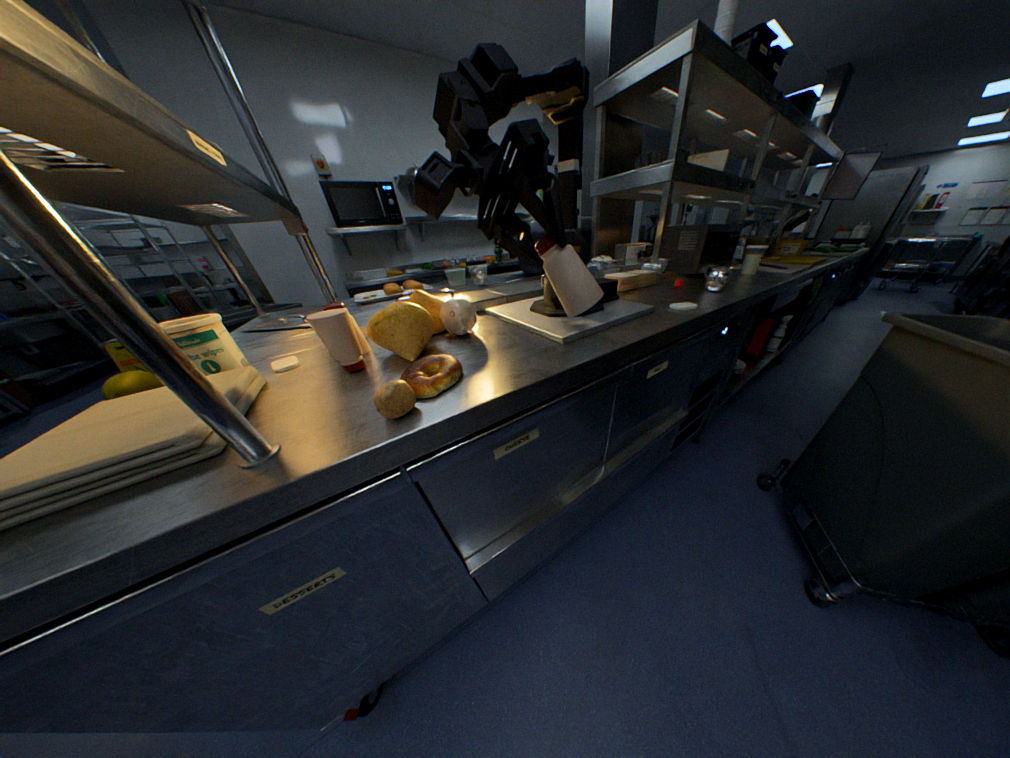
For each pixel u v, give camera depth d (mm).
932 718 517
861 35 1785
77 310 2840
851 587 625
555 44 1874
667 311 637
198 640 264
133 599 187
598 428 598
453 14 1548
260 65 1477
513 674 662
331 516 263
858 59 2058
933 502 486
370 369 437
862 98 2708
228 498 211
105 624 182
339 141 1842
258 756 544
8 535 184
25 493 188
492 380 373
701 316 597
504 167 260
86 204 430
